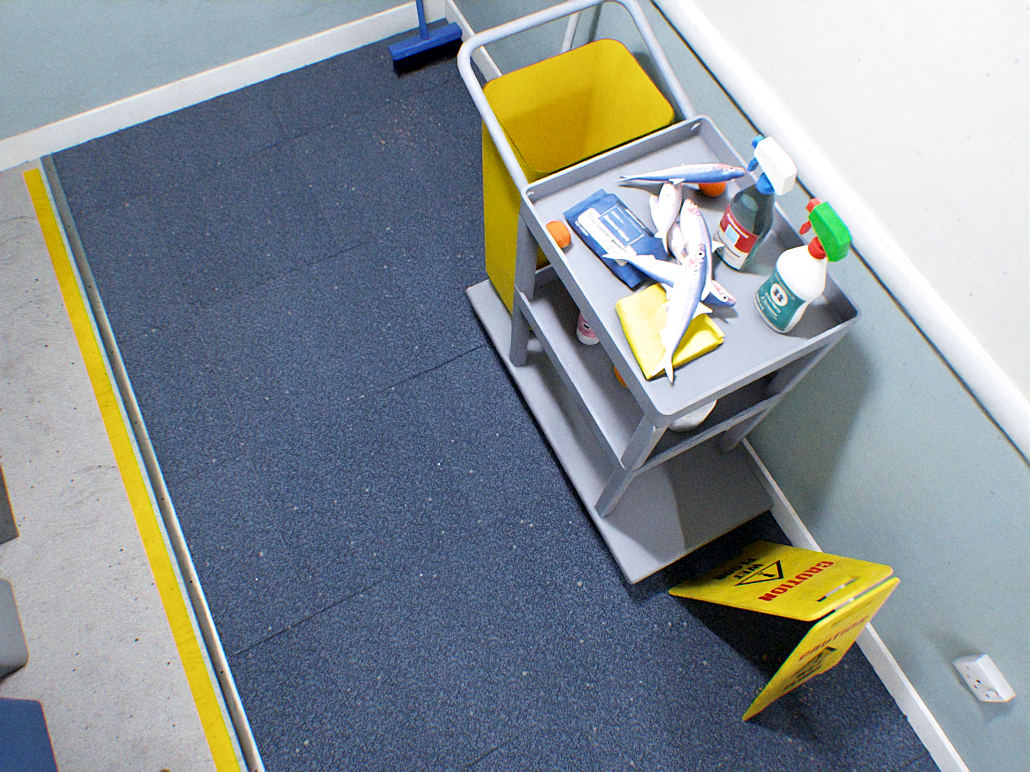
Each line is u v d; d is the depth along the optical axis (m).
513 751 1.811
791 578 1.609
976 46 0.976
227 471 2.069
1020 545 1.281
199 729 1.811
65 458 2.071
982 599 1.431
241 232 2.382
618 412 1.612
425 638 1.909
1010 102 0.966
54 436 2.096
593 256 1.380
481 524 2.044
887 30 1.088
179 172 2.469
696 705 1.864
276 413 2.141
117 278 2.303
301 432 2.121
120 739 1.798
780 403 1.801
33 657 1.865
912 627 1.692
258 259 2.344
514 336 1.889
